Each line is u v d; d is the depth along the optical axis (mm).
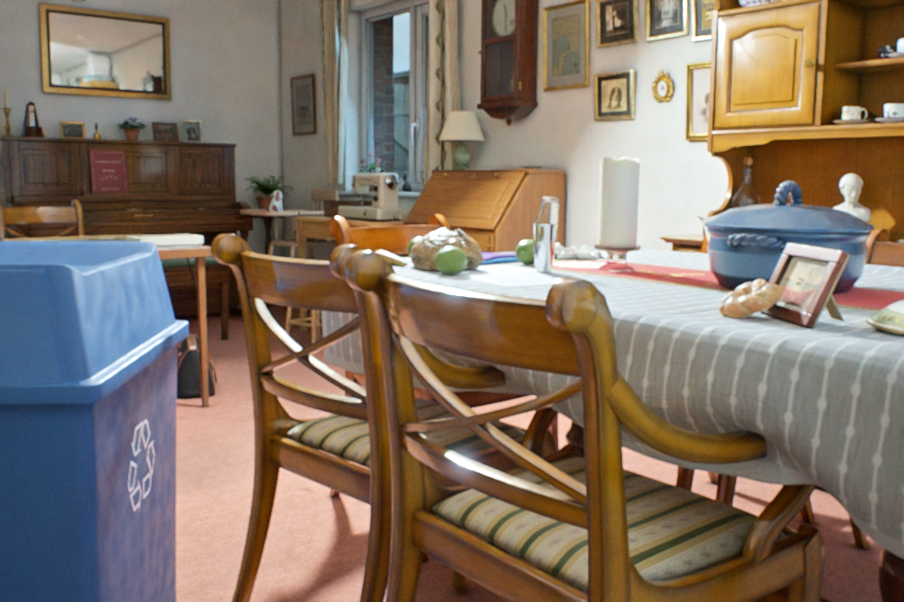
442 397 1176
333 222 2470
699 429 1169
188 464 2898
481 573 1229
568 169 4127
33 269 1105
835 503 2588
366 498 1541
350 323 1452
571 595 1087
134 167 5473
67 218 4296
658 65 3656
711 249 1617
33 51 5336
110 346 1212
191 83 5987
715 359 1110
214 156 5802
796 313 1207
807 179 3138
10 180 5028
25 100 5341
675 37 3575
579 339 952
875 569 2139
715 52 3104
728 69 3069
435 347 1136
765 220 1512
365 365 1448
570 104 4082
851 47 2883
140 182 5508
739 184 3291
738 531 1238
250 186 6354
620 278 1782
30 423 1111
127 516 1300
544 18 4138
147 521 1412
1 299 1095
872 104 2925
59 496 1130
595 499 995
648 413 1007
